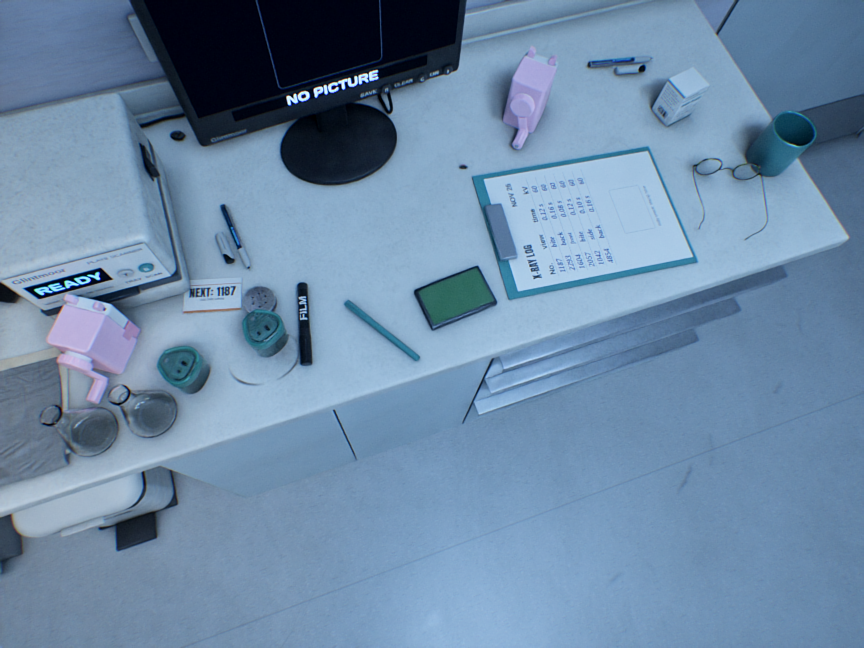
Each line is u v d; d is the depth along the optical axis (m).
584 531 1.673
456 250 0.966
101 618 1.538
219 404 0.858
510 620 1.584
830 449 1.792
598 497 1.708
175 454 0.832
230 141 1.019
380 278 0.941
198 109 0.821
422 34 0.864
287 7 0.737
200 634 1.537
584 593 1.616
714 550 1.673
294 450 1.243
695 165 1.023
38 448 0.814
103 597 1.556
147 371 0.870
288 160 0.998
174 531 1.621
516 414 1.783
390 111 1.022
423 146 1.035
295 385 0.873
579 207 1.002
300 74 0.839
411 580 1.607
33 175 0.777
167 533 1.618
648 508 1.704
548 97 1.058
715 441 1.783
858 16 1.526
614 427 1.783
